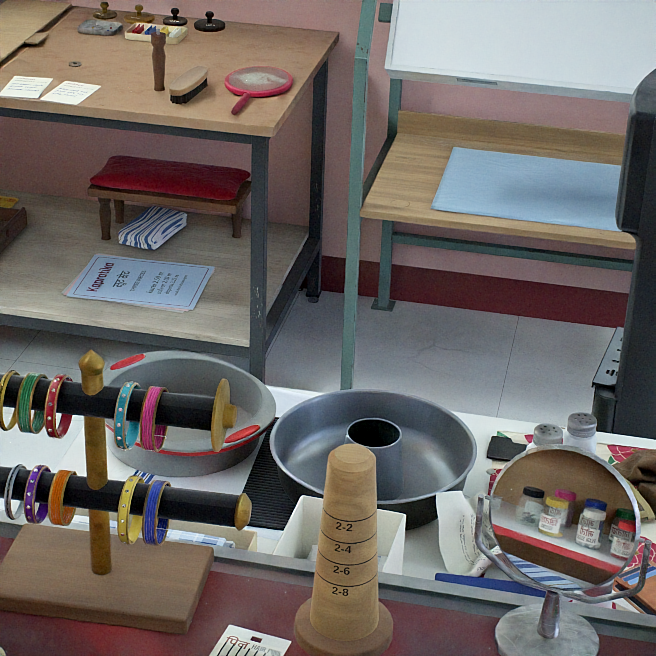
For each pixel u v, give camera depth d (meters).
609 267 3.944
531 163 3.717
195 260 3.915
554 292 4.073
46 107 3.352
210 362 2.247
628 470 2.125
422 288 4.153
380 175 3.631
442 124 3.841
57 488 1.566
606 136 3.763
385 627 1.569
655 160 2.552
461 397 3.743
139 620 1.570
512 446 2.168
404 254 4.116
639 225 2.614
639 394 2.761
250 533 1.935
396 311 4.129
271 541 1.965
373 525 1.502
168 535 1.917
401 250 4.112
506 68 3.270
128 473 2.091
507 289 4.099
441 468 2.111
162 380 2.257
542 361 3.913
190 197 3.892
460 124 3.830
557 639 1.561
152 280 3.798
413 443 2.155
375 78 3.897
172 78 3.509
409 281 4.152
